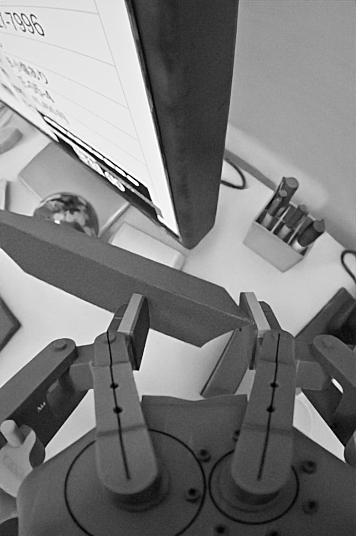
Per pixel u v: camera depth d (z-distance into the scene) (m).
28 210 0.443
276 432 0.050
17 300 0.402
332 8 0.138
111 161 0.200
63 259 0.132
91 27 0.071
